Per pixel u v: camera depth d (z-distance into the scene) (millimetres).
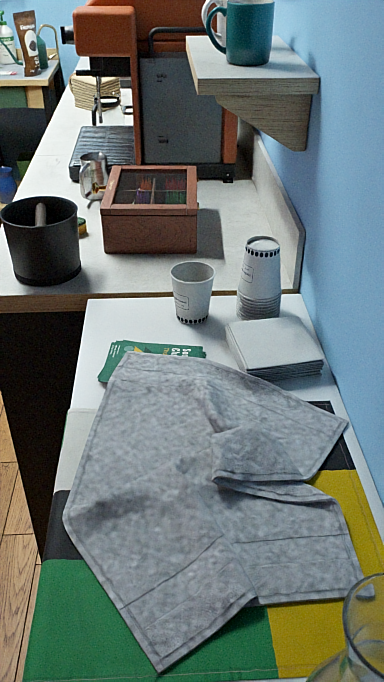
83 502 747
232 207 1498
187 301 1040
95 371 966
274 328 1002
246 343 965
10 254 1177
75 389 930
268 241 1041
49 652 598
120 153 1690
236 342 973
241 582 644
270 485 762
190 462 782
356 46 806
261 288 1035
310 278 1091
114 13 1399
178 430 851
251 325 1006
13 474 1996
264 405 894
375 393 771
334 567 675
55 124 2066
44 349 1233
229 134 1574
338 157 901
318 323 1044
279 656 598
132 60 1458
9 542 1782
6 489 1945
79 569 676
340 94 882
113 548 694
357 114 810
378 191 740
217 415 835
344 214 879
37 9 3016
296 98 1039
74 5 3015
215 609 628
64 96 2373
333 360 958
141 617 626
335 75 904
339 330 921
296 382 946
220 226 1408
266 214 1444
